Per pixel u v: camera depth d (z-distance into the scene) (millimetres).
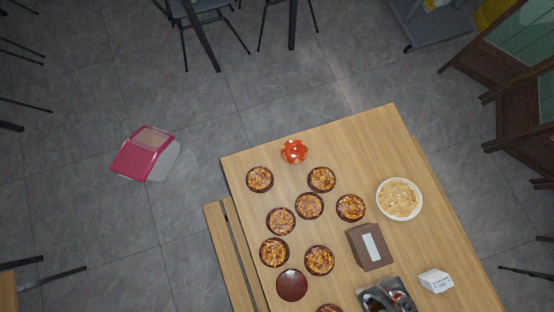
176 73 1844
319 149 925
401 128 940
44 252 1562
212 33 1920
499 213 1588
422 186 889
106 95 1808
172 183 1654
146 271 1530
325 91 1797
